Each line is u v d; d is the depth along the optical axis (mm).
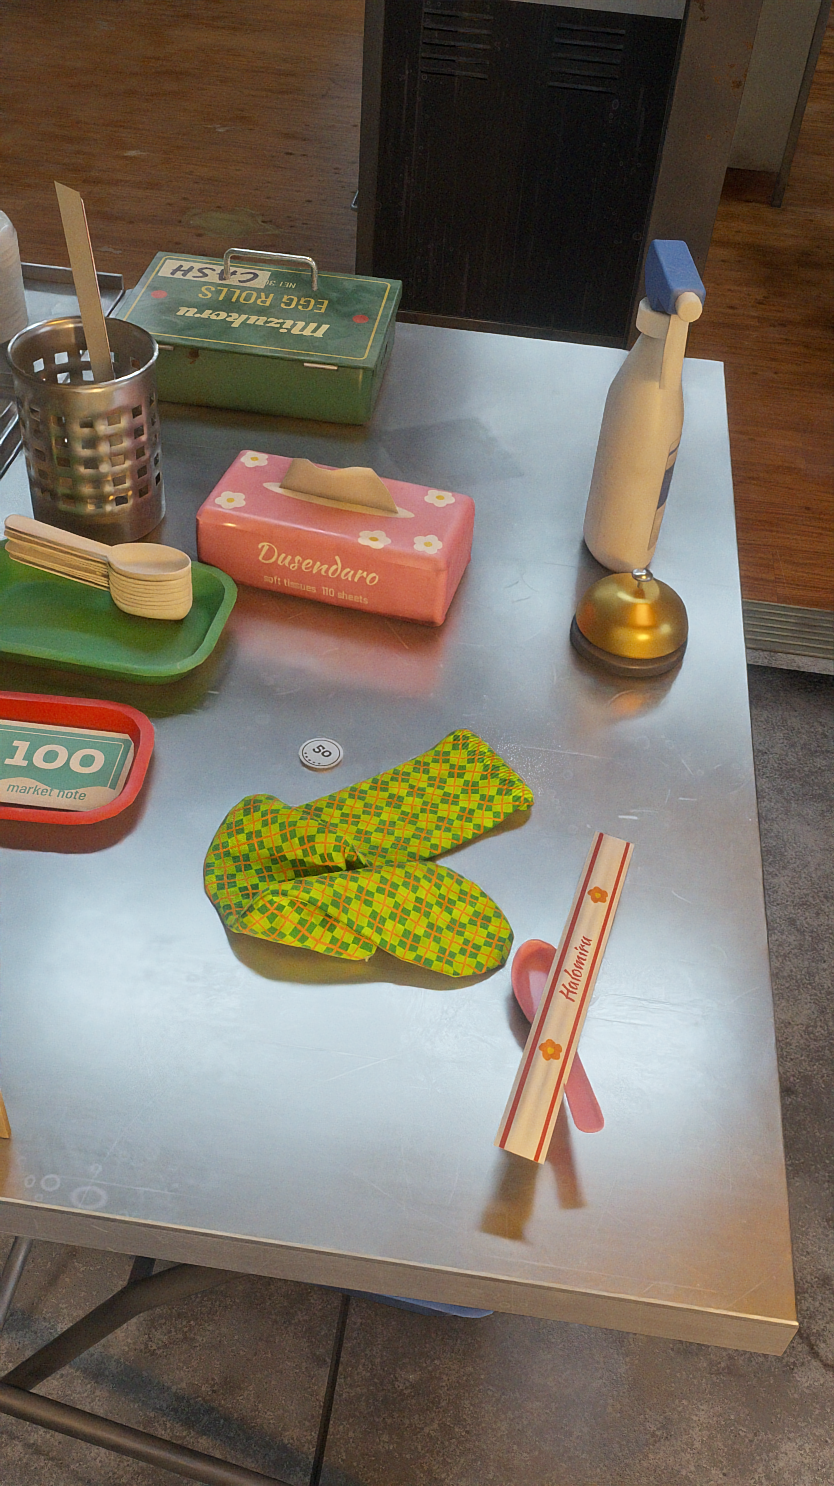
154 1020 717
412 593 954
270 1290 1408
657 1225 651
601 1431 1328
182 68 4174
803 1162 1558
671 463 979
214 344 1138
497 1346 1382
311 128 3872
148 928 762
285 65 4259
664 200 1689
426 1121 684
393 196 2591
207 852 800
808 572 2423
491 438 1176
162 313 1173
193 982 737
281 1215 642
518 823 841
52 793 822
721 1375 1375
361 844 808
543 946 755
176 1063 699
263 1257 643
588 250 2612
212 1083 692
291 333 1162
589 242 2602
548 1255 637
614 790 868
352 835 814
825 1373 1384
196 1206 643
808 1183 1539
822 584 2399
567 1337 1393
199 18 4553
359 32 4558
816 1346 1403
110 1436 1100
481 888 800
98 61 4169
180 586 932
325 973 747
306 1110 684
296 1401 1329
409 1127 681
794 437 2771
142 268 3139
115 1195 644
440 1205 652
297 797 844
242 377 1154
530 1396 1348
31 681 906
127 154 3638
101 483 976
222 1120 677
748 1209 661
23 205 3352
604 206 2552
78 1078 689
